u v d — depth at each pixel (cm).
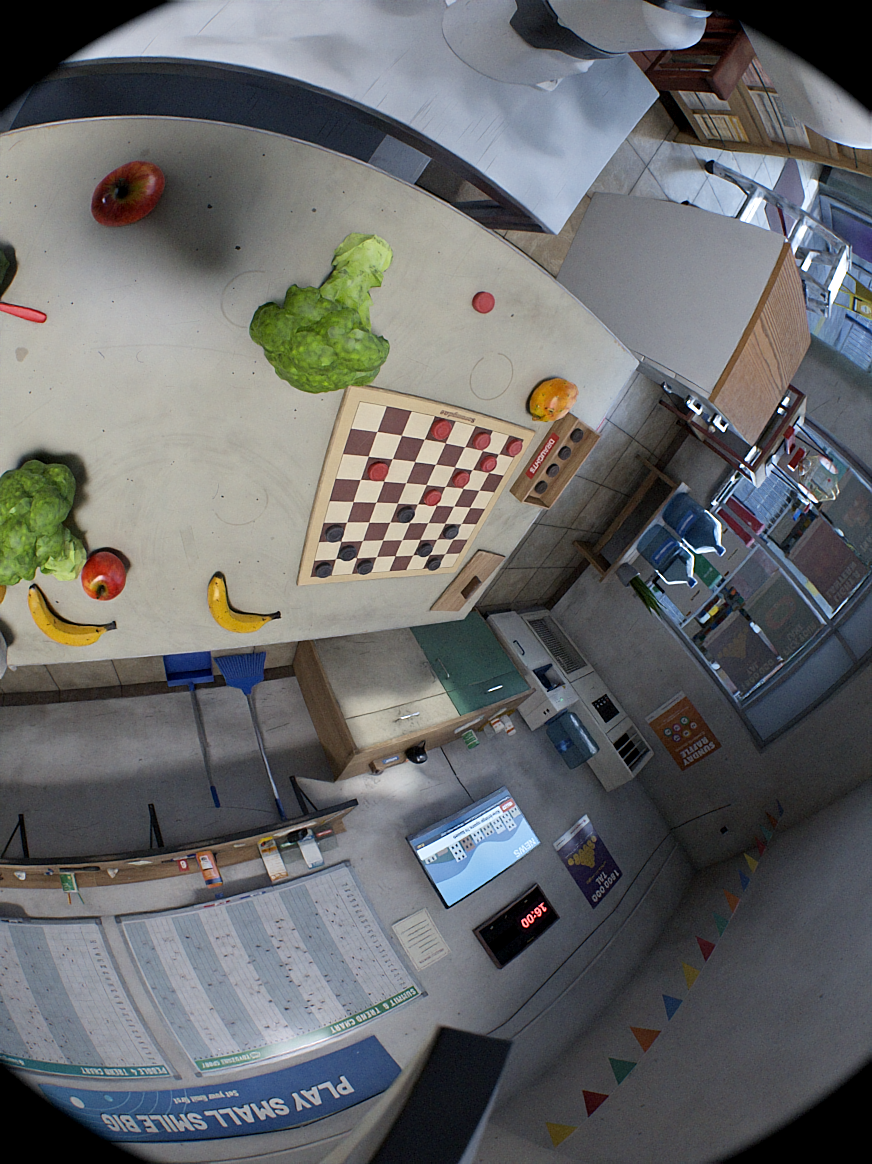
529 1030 90.9
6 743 86.1
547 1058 74.8
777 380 83.8
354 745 153.3
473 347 44.0
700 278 62.7
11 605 30.9
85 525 33.3
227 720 170.9
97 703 134.6
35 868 52.2
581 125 17.3
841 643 146.3
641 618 268.7
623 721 265.2
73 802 94.9
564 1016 99.4
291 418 40.5
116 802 109.1
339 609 74.2
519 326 43.8
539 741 256.2
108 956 53.6
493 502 70.5
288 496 48.9
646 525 223.3
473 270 34.7
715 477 211.8
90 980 38.4
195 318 25.5
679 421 214.8
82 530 33.4
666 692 250.6
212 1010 59.7
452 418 51.0
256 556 53.6
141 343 24.0
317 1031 70.4
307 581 62.1
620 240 77.0
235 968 81.4
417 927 129.9
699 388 76.9
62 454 25.8
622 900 171.5
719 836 197.1
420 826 175.1
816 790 140.3
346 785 176.4
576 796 229.7
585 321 46.8
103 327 20.1
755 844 169.9
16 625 33.2
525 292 39.6
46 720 109.7
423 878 152.4
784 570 183.1
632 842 212.5
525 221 31.7
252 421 38.1
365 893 134.5
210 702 172.8
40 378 18.6
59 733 110.9
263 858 126.1
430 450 53.9
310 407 40.7
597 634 301.5
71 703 124.8
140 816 111.8
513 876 168.8
